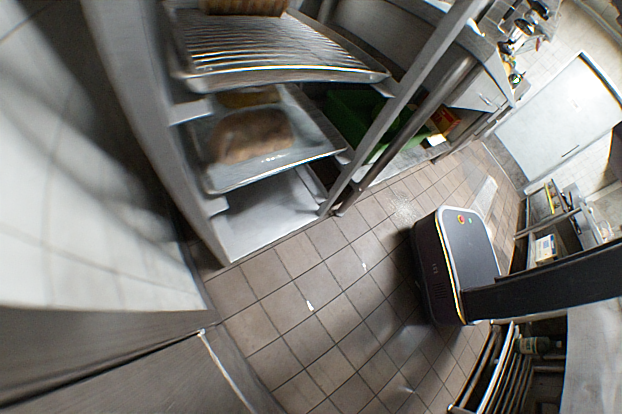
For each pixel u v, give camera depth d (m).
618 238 0.277
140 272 0.207
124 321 0.118
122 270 0.163
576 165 1.469
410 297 0.838
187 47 0.153
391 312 0.773
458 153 1.826
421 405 0.601
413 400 0.606
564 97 1.344
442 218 0.777
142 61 0.067
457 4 0.151
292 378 0.536
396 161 0.868
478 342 0.853
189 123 0.342
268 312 0.618
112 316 0.105
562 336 0.728
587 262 0.254
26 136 0.051
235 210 0.612
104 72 0.202
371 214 0.971
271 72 0.166
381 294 0.796
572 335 0.415
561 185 1.724
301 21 0.346
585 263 0.258
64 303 0.064
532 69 1.467
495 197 1.780
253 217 0.625
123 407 0.065
